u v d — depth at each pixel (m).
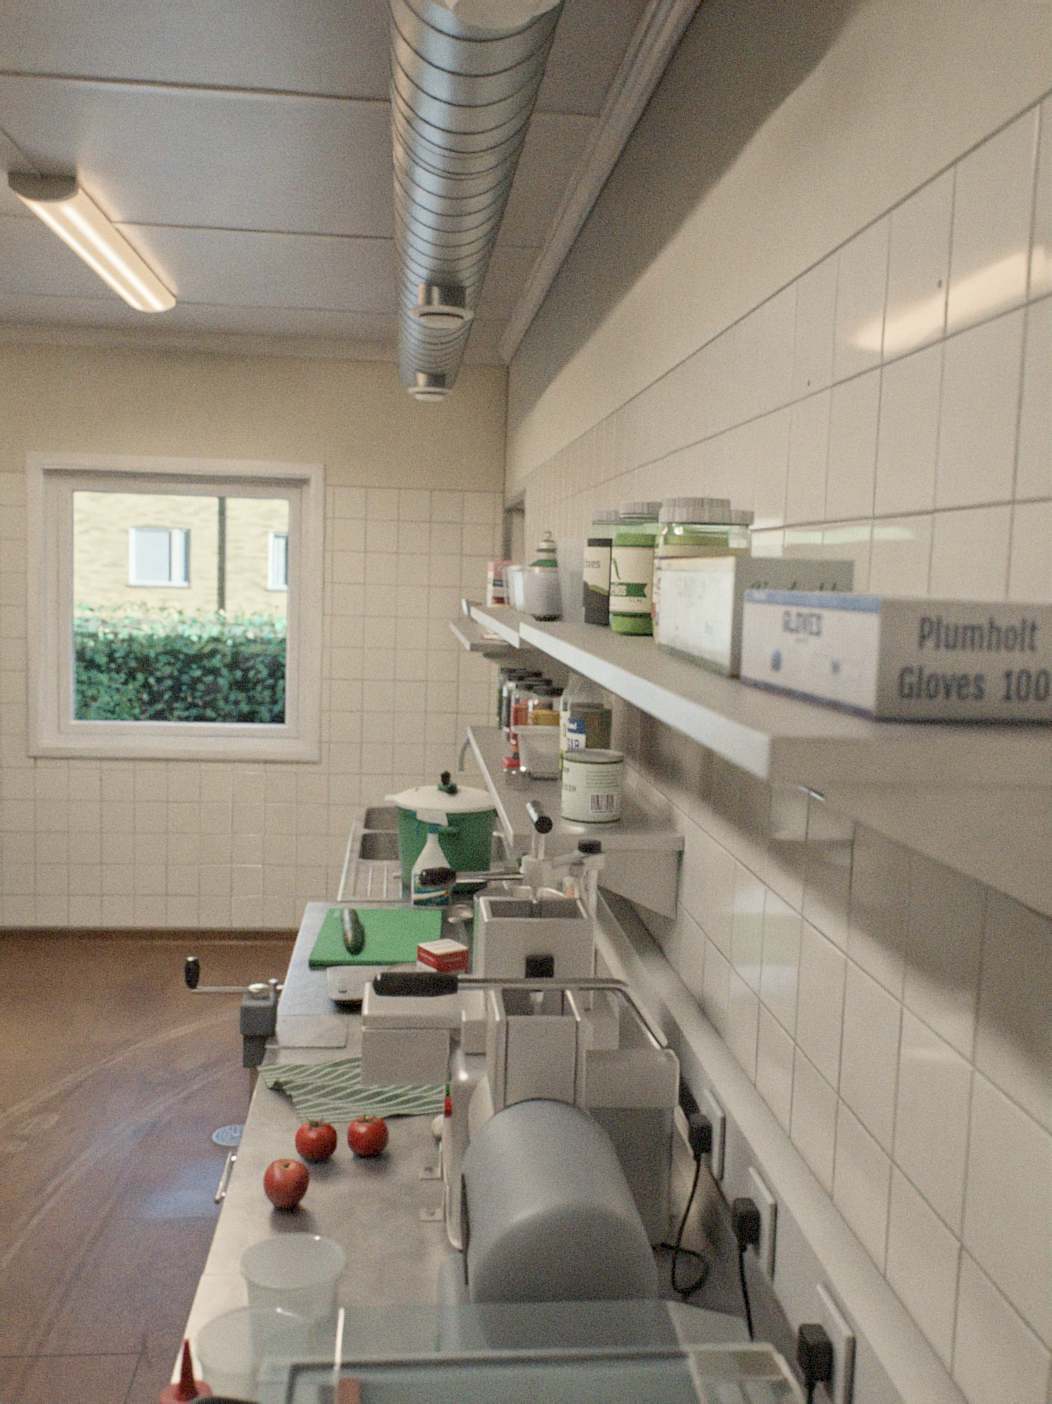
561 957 1.788
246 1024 2.481
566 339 3.849
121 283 4.487
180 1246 3.432
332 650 6.067
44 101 2.898
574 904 1.902
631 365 2.723
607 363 3.050
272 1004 2.486
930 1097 1.119
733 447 1.844
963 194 1.096
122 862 6.069
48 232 4.074
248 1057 2.500
